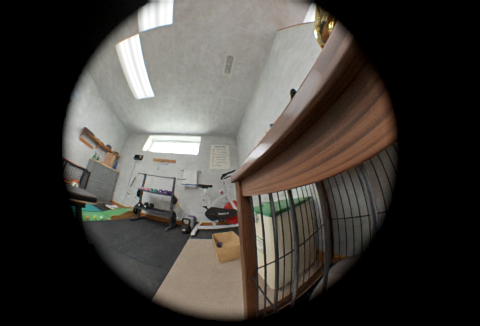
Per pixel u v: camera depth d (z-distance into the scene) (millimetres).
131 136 1756
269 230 277
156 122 1725
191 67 910
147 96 1094
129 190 1090
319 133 50
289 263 157
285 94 660
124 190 1030
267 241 262
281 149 95
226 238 689
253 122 1428
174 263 254
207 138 2349
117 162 1138
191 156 1964
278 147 90
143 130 1839
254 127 1389
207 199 1277
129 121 1413
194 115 1777
